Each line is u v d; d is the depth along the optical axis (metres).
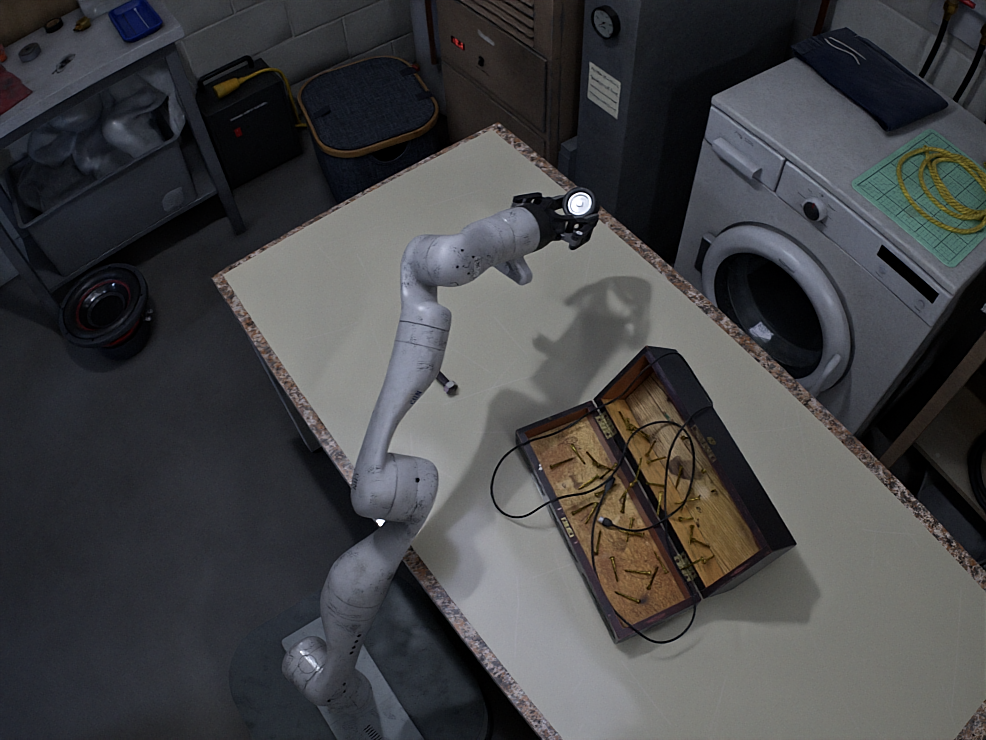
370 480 0.953
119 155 2.353
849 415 1.690
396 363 0.979
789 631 1.045
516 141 1.623
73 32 1.835
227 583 1.855
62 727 1.623
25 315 2.357
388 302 1.385
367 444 0.977
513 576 1.107
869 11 1.676
